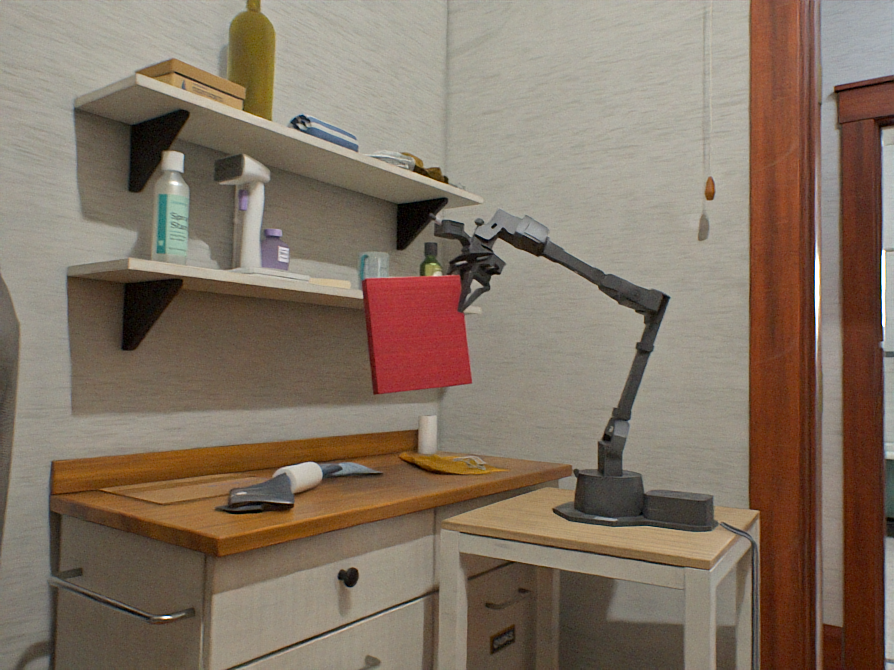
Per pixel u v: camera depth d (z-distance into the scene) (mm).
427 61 2192
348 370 1908
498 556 1285
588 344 1935
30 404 1274
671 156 1825
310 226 1806
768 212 1663
